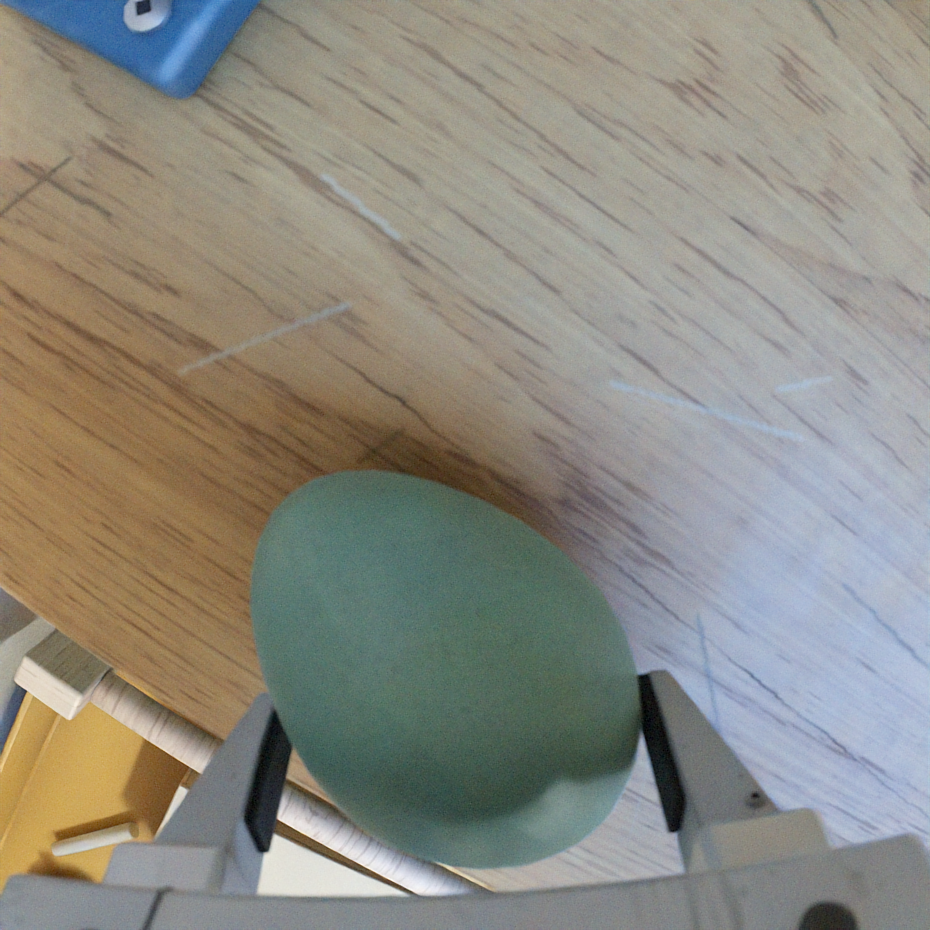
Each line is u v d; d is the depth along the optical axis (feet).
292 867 1.049
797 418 0.479
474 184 0.447
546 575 0.369
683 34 0.420
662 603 0.511
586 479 0.491
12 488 0.497
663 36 0.421
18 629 2.283
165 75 0.385
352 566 0.346
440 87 0.432
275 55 0.426
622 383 0.476
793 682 0.526
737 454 0.486
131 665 0.530
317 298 0.465
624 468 0.489
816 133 0.433
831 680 0.526
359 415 0.483
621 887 0.232
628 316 0.465
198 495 0.497
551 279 0.460
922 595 0.509
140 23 0.367
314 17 0.420
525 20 0.420
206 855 0.302
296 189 0.448
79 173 0.444
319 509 0.370
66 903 0.226
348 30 0.422
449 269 0.460
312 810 0.888
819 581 0.507
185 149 0.441
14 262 0.458
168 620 0.520
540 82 0.430
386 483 0.386
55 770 1.297
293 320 0.468
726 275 0.458
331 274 0.461
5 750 1.048
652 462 0.488
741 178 0.442
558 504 0.495
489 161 0.443
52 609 0.520
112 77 0.428
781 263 0.455
